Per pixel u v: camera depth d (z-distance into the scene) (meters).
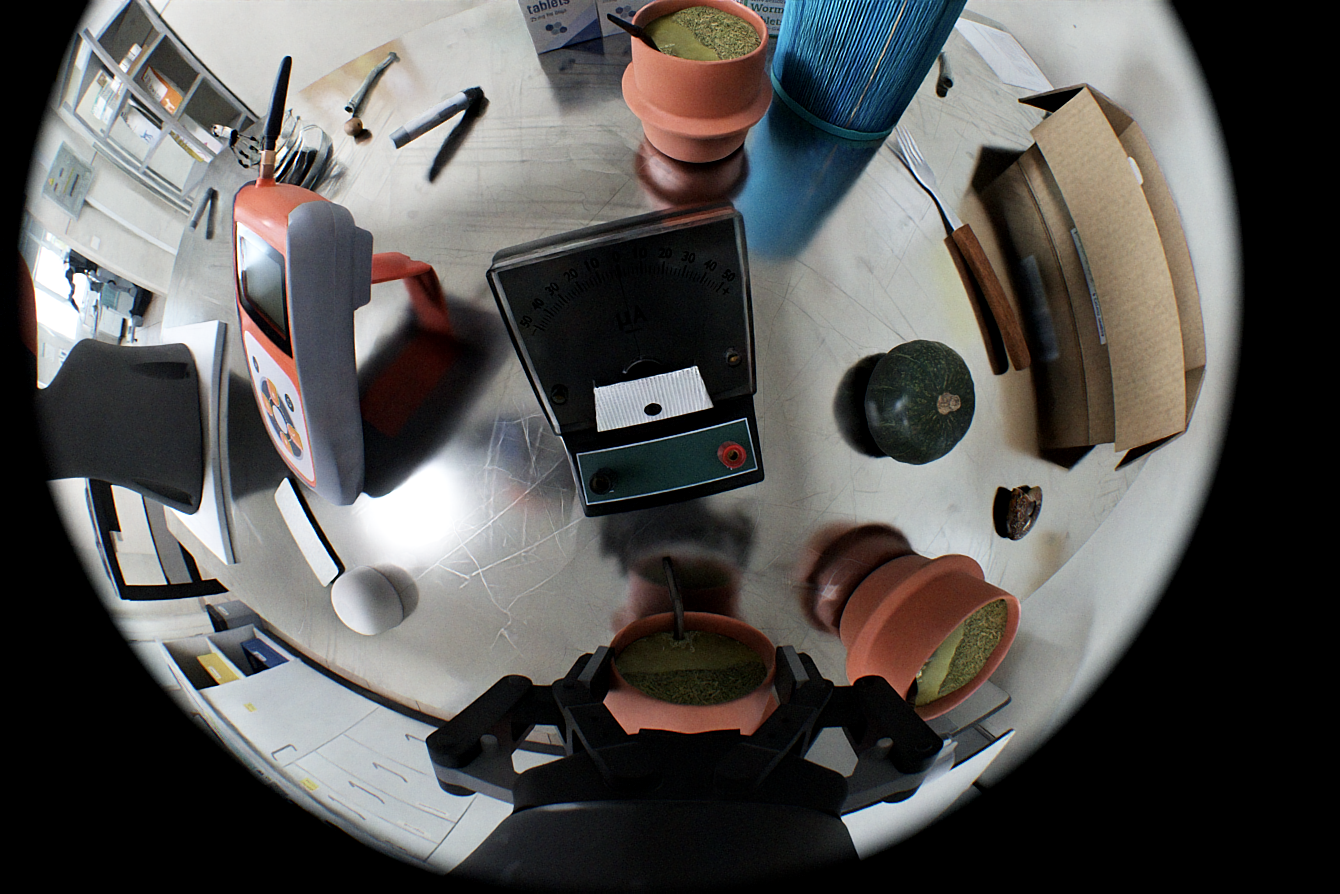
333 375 0.147
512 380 0.222
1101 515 0.105
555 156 0.270
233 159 0.379
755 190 0.245
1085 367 0.161
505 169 0.272
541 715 0.072
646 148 0.264
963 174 0.235
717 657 0.124
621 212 0.249
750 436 0.180
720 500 0.189
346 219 0.137
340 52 1.106
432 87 0.321
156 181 0.811
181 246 0.347
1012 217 0.217
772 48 0.292
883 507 0.173
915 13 0.133
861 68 0.189
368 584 0.165
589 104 0.284
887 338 0.205
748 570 0.173
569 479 0.200
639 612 0.170
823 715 0.057
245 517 0.197
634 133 0.270
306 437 0.146
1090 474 0.129
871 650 0.103
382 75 0.349
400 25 1.103
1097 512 0.109
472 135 0.289
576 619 0.171
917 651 0.076
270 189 0.127
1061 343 0.177
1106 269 0.125
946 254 0.216
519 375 0.222
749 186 0.246
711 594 0.170
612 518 0.191
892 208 0.231
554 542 0.189
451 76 0.323
